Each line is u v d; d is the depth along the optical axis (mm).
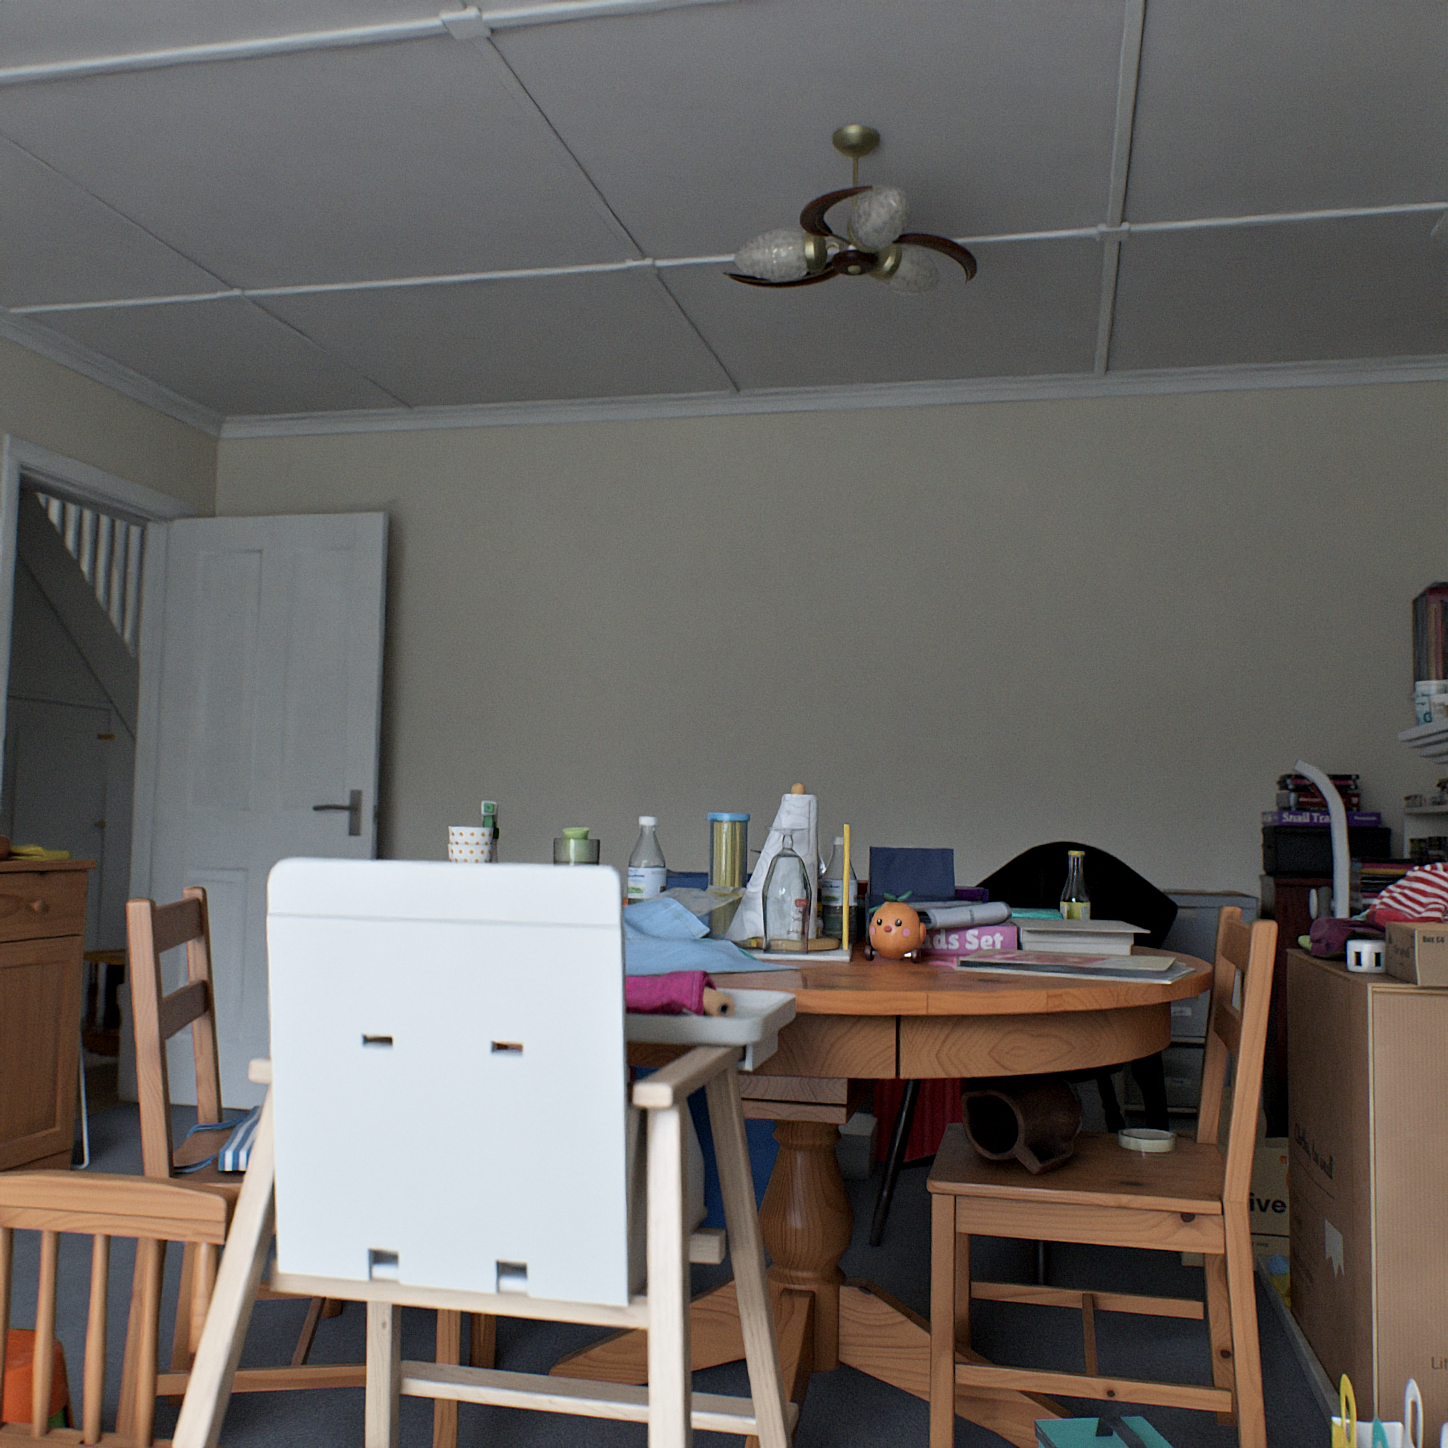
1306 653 4307
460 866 1223
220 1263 3086
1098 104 2820
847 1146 3958
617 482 4847
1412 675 4235
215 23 2593
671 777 4724
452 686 4925
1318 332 4059
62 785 6549
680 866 4693
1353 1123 2266
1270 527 4358
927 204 3282
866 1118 4174
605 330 4155
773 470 4727
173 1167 2008
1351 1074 2280
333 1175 1268
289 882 1260
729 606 4724
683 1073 1277
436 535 4983
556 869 1203
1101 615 4452
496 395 4804
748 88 2784
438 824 4897
